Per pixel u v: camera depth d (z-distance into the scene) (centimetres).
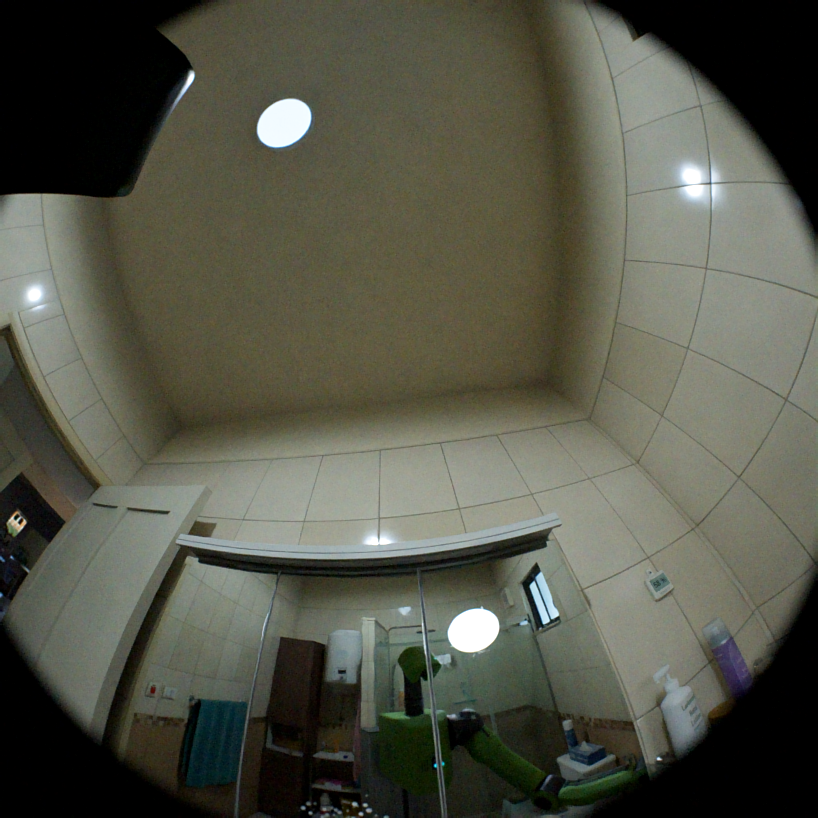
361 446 102.2
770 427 18.6
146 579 33.9
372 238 90.9
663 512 47.5
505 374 128.4
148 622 33.3
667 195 31.8
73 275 50.8
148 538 46.4
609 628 29.5
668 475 52.5
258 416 135.0
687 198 26.2
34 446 142.7
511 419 106.0
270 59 36.0
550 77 40.5
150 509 55.5
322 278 98.7
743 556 20.2
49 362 45.1
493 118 59.8
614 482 63.3
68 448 55.7
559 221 84.7
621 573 38.8
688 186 23.9
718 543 29.5
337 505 74.5
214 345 109.9
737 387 28.0
